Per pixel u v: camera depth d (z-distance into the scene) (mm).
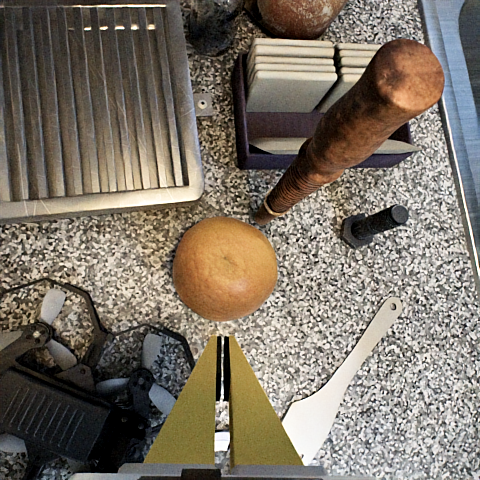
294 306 362
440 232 398
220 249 276
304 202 377
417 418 368
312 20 366
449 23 430
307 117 386
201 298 276
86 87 332
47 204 315
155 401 317
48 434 272
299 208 376
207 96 372
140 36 367
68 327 328
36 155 318
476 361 386
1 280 324
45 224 335
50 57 330
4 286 324
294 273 366
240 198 367
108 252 341
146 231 349
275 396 349
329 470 348
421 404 370
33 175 334
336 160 194
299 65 328
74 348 326
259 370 349
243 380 160
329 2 362
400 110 147
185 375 338
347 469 351
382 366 369
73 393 285
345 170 389
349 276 375
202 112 369
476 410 379
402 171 399
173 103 362
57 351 312
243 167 364
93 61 356
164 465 112
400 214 313
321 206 380
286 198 273
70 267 334
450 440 371
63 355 311
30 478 297
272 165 364
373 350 369
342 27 410
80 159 328
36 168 316
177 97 346
